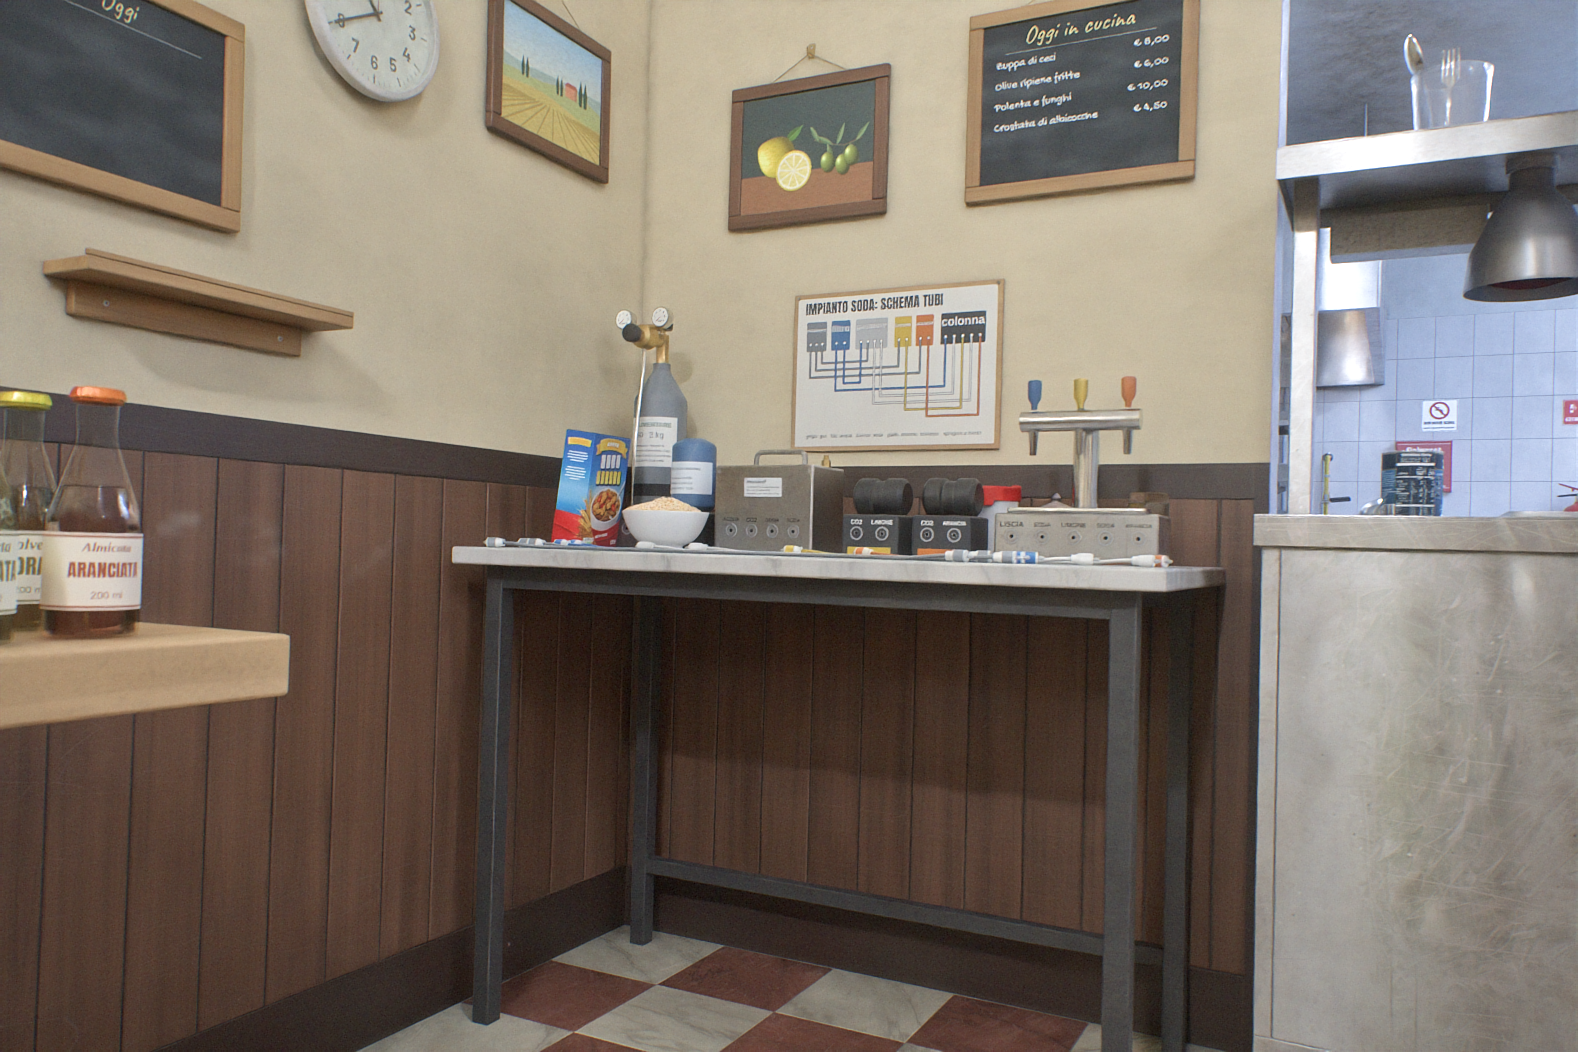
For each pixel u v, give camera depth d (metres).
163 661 0.776
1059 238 2.165
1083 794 2.122
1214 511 2.030
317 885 1.831
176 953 1.622
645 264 2.585
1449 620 1.577
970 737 2.219
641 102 2.568
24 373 1.429
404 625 1.980
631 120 2.536
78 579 0.771
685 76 2.549
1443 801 1.576
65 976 1.489
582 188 2.388
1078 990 2.116
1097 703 2.113
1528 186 1.773
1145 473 2.084
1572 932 1.508
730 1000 2.159
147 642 0.773
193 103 1.607
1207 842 2.022
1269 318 1.997
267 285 1.729
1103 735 2.106
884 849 2.294
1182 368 2.060
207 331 1.627
